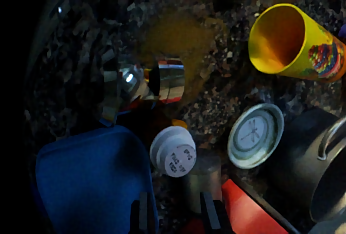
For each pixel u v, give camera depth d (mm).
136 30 220
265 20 340
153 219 147
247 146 409
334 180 582
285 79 426
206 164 314
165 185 323
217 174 323
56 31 134
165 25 245
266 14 333
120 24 202
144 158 269
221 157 388
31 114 123
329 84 521
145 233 119
